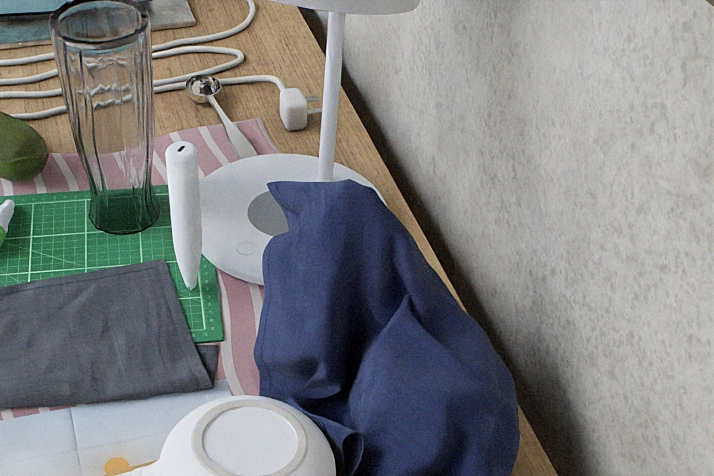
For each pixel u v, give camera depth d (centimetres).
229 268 91.9
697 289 62.7
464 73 90.3
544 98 77.0
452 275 102.0
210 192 99.0
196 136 108.4
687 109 60.3
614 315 72.9
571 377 81.2
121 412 82.8
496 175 87.8
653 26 62.0
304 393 80.7
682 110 60.8
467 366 75.1
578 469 83.0
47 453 79.9
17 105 112.2
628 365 72.3
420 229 98.7
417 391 74.1
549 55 75.0
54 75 115.8
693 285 63.0
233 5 127.3
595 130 70.8
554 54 74.3
